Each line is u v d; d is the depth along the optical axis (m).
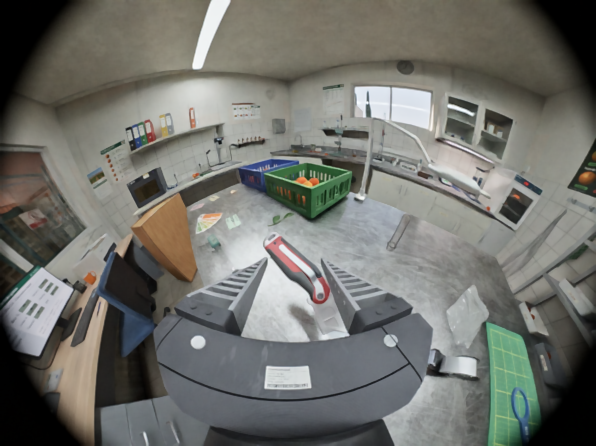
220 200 0.635
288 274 0.128
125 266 0.275
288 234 0.401
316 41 0.608
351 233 0.393
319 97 1.797
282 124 2.308
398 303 0.050
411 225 0.403
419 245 0.315
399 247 0.323
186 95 0.811
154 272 0.833
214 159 1.717
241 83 1.312
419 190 1.087
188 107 0.949
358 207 0.523
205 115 1.230
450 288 0.163
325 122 1.951
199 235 0.394
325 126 1.978
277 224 0.444
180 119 0.958
